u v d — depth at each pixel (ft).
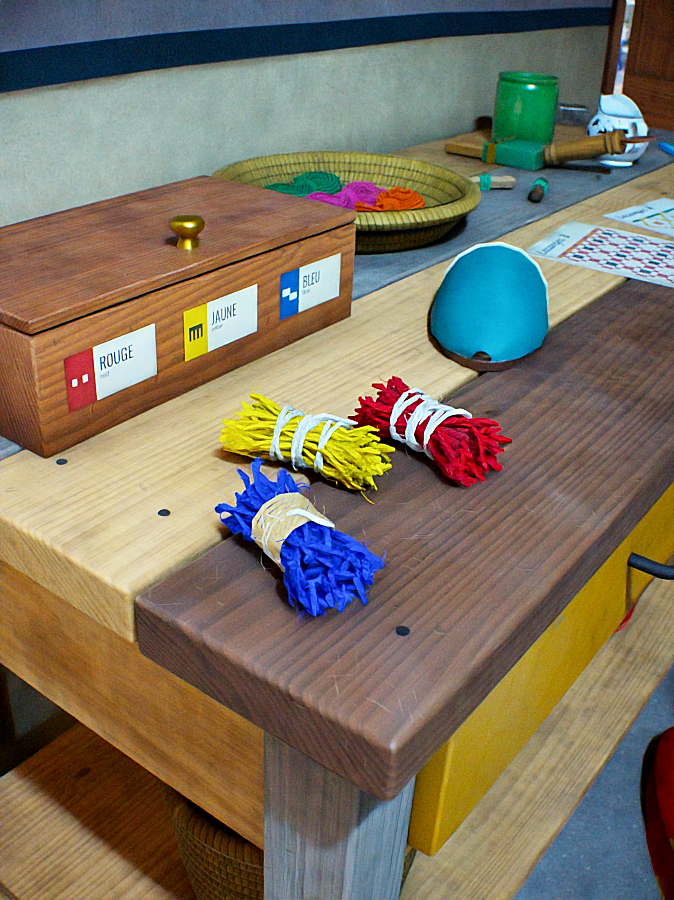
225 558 1.538
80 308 1.729
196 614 1.414
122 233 2.099
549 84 4.235
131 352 1.871
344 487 1.740
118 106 3.015
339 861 1.549
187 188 2.455
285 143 3.737
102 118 2.981
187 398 2.028
